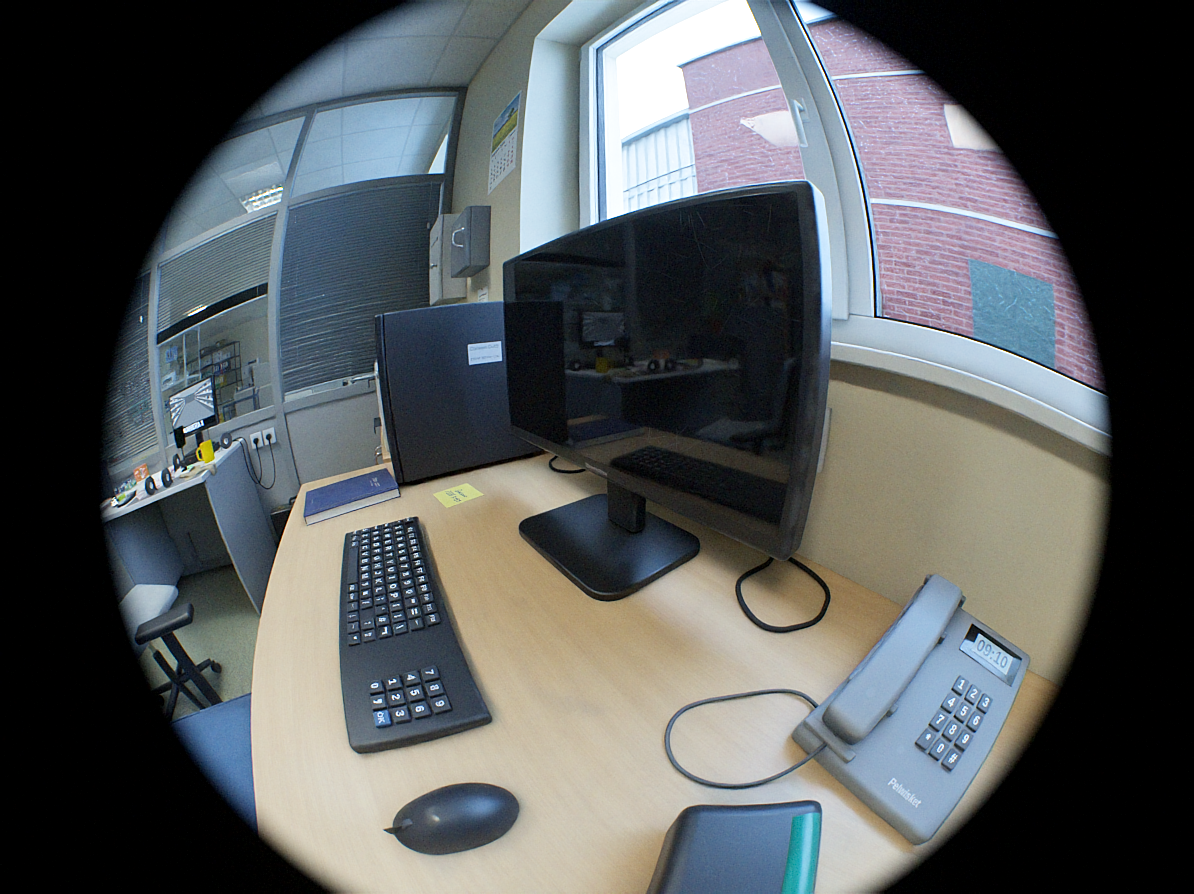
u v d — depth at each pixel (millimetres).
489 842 132
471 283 1469
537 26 554
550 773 202
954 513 269
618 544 483
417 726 213
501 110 929
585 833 152
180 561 983
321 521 543
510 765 206
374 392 1781
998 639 147
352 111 1008
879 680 180
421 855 106
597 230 358
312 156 1303
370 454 1861
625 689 283
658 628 355
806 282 210
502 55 822
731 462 306
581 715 257
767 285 235
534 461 820
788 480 266
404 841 107
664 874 87
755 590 399
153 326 579
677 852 100
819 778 164
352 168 1869
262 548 1330
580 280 403
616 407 410
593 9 428
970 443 242
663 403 353
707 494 336
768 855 83
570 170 973
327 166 1600
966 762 81
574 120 890
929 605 205
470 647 324
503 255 1112
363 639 289
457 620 359
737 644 324
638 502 492
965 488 254
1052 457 136
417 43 596
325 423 1648
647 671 302
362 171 2017
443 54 791
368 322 1641
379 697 228
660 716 254
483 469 780
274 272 1151
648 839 145
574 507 584
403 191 1456
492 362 718
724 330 278
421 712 224
